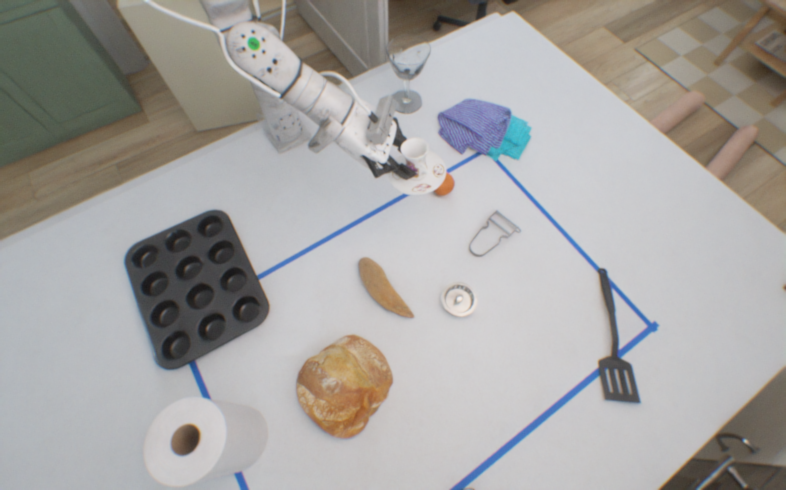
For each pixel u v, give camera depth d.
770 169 2.118
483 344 0.907
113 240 1.013
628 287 0.969
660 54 2.489
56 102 1.974
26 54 1.760
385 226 1.037
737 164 2.131
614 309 0.917
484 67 1.296
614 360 0.890
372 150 0.706
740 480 0.873
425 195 1.080
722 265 0.997
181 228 0.996
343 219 1.045
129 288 0.958
